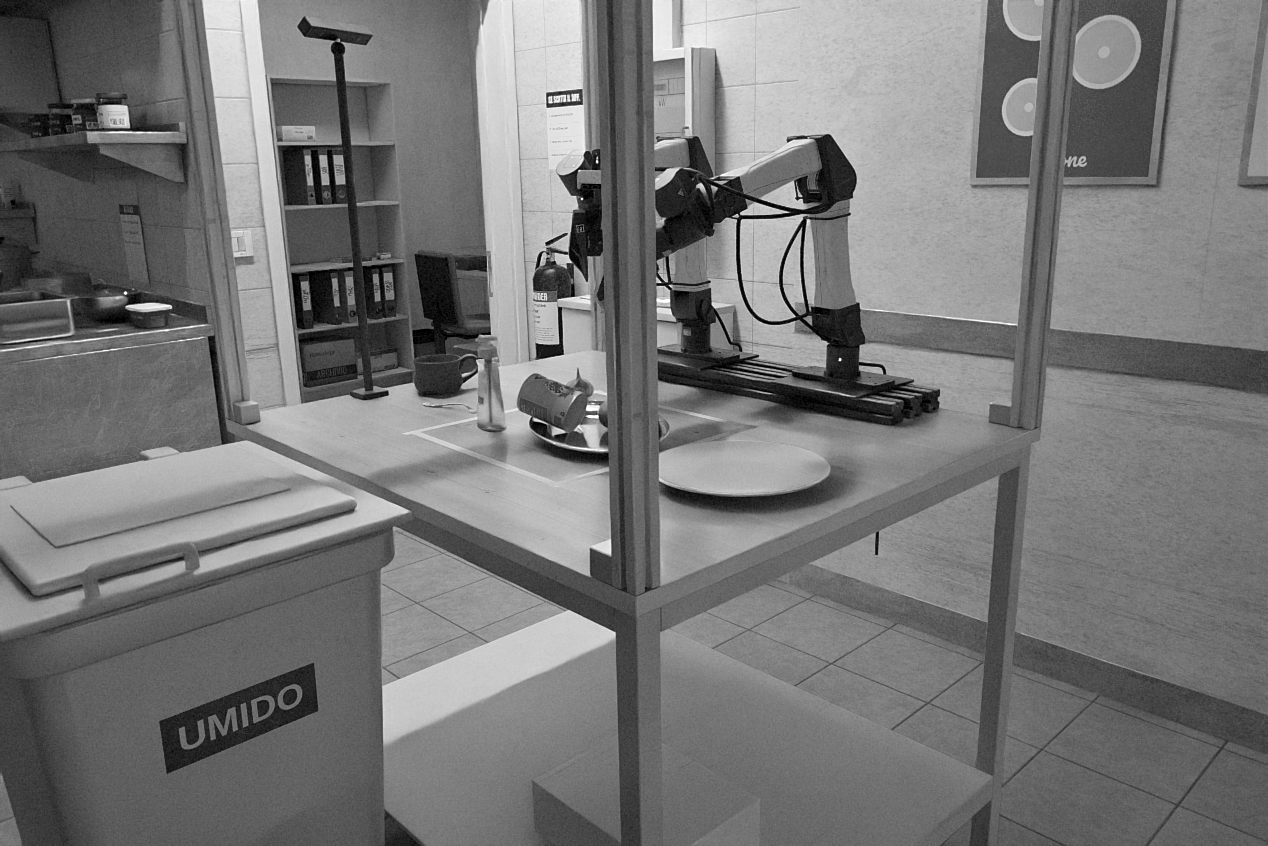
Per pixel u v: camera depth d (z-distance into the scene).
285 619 1.272
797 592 3.224
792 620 3.029
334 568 1.287
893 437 1.669
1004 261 2.539
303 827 1.363
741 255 3.163
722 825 1.594
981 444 1.617
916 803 1.796
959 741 2.384
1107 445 2.439
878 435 1.683
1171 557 2.380
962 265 2.624
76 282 3.466
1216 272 2.192
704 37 3.102
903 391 1.820
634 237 0.984
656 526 1.081
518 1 3.705
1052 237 1.628
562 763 1.939
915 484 1.453
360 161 6.282
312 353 5.991
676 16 3.143
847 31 2.737
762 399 1.945
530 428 1.692
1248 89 2.083
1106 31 2.254
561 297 3.684
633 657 1.117
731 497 1.389
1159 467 2.360
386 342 6.634
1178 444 2.319
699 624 3.016
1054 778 2.235
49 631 1.059
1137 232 2.295
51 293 3.118
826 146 1.695
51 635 1.062
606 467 1.538
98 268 3.993
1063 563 2.580
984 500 2.709
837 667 2.743
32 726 1.117
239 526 1.246
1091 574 2.531
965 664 2.744
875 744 1.979
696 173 1.598
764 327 3.151
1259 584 2.251
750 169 1.653
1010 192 2.493
